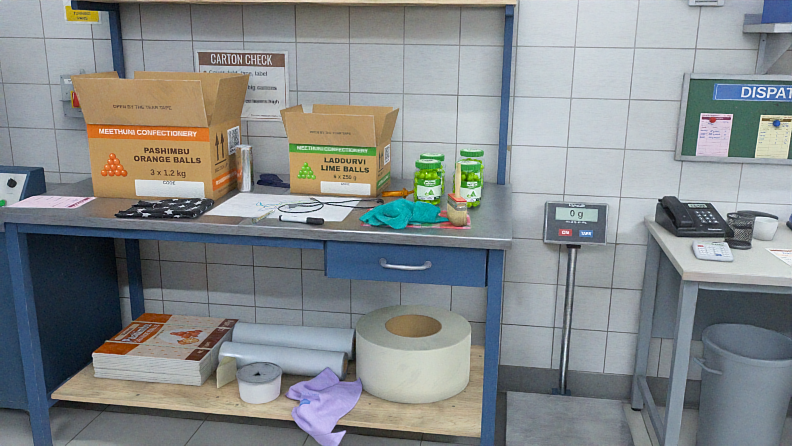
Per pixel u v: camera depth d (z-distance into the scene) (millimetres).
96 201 2265
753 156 2465
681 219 2317
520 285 2723
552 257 2677
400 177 2684
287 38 2613
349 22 2567
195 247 2884
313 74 2633
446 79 2566
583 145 2555
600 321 2713
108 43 2718
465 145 2617
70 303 2600
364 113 2551
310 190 2404
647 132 2511
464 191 2215
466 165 2200
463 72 2551
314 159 2373
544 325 2750
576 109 2527
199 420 2610
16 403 2472
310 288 2855
